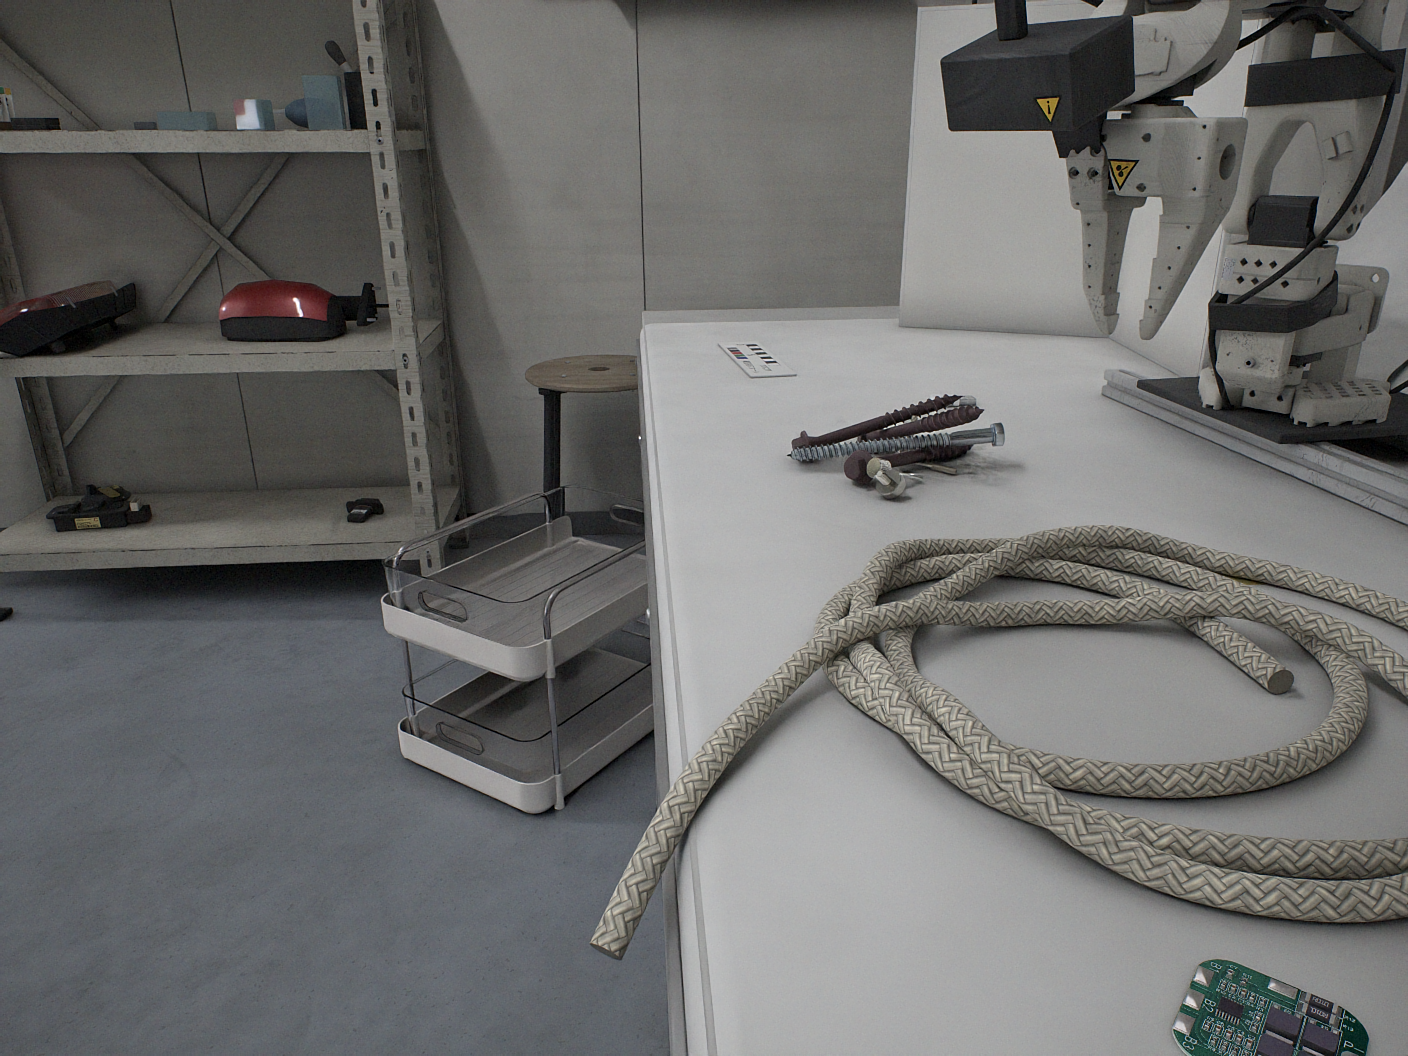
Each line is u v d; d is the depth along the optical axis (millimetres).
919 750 331
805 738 355
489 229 2218
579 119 2152
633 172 2197
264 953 1220
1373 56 530
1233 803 320
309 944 1233
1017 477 619
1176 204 469
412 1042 1099
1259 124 586
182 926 1263
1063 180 989
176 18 2035
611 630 1496
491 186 2187
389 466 2390
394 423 2354
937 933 269
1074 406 775
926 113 1012
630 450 2418
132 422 2311
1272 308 590
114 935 1251
